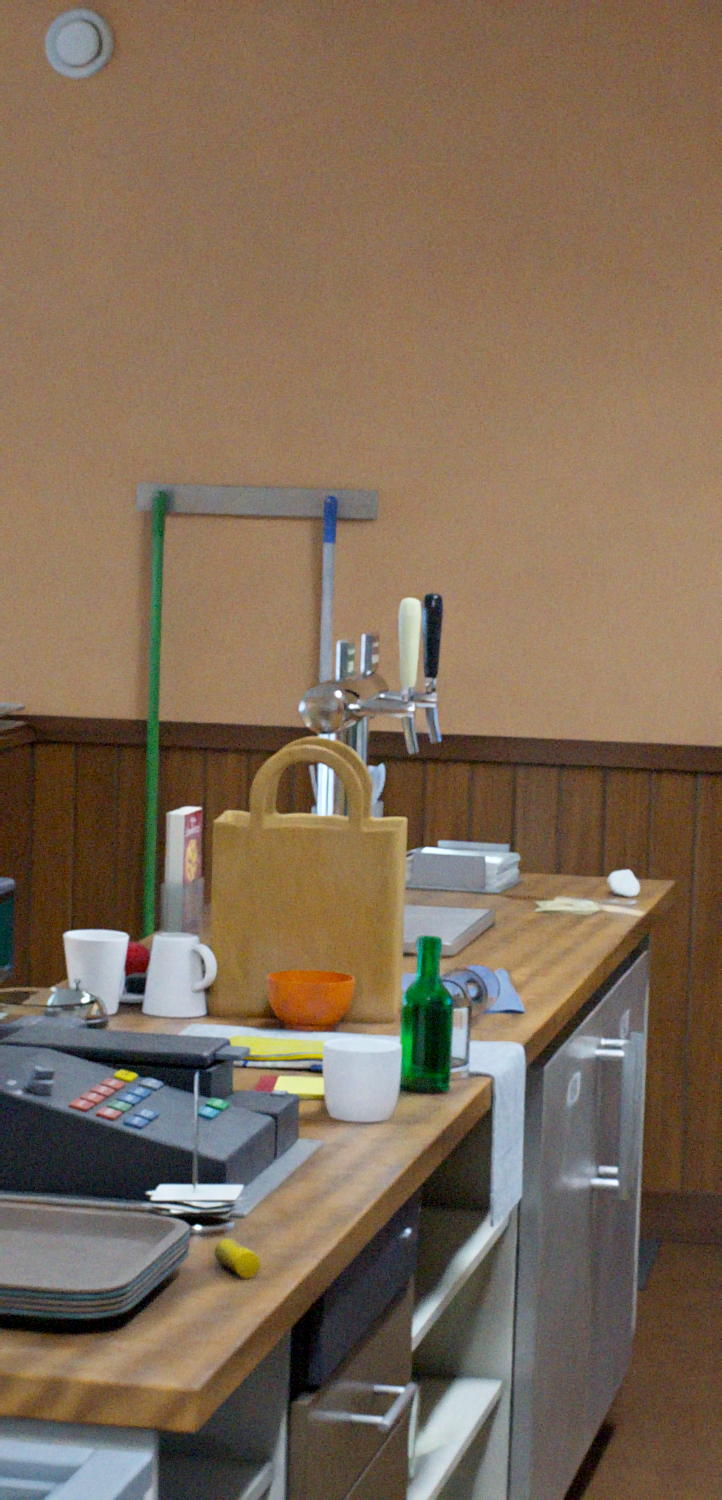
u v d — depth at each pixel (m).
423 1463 4.799
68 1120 3.855
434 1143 4.262
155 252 8.038
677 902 7.939
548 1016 5.150
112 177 8.043
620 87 7.822
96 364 8.083
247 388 8.025
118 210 8.046
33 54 8.053
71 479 8.115
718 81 7.782
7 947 4.051
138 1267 3.378
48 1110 3.858
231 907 5.050
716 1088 7.955
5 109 8.075
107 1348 3.261
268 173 7.978
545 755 7.946
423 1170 4.197
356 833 5.027
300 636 8.048
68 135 8.053
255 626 8.065
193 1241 3.695
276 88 7.959
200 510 8.043
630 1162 5.739
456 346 7.933
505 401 7.923
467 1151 5.216
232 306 8.016
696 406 7.848
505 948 5.784
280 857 5.039
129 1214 3.599
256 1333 3.360
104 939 5.011
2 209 8.094
